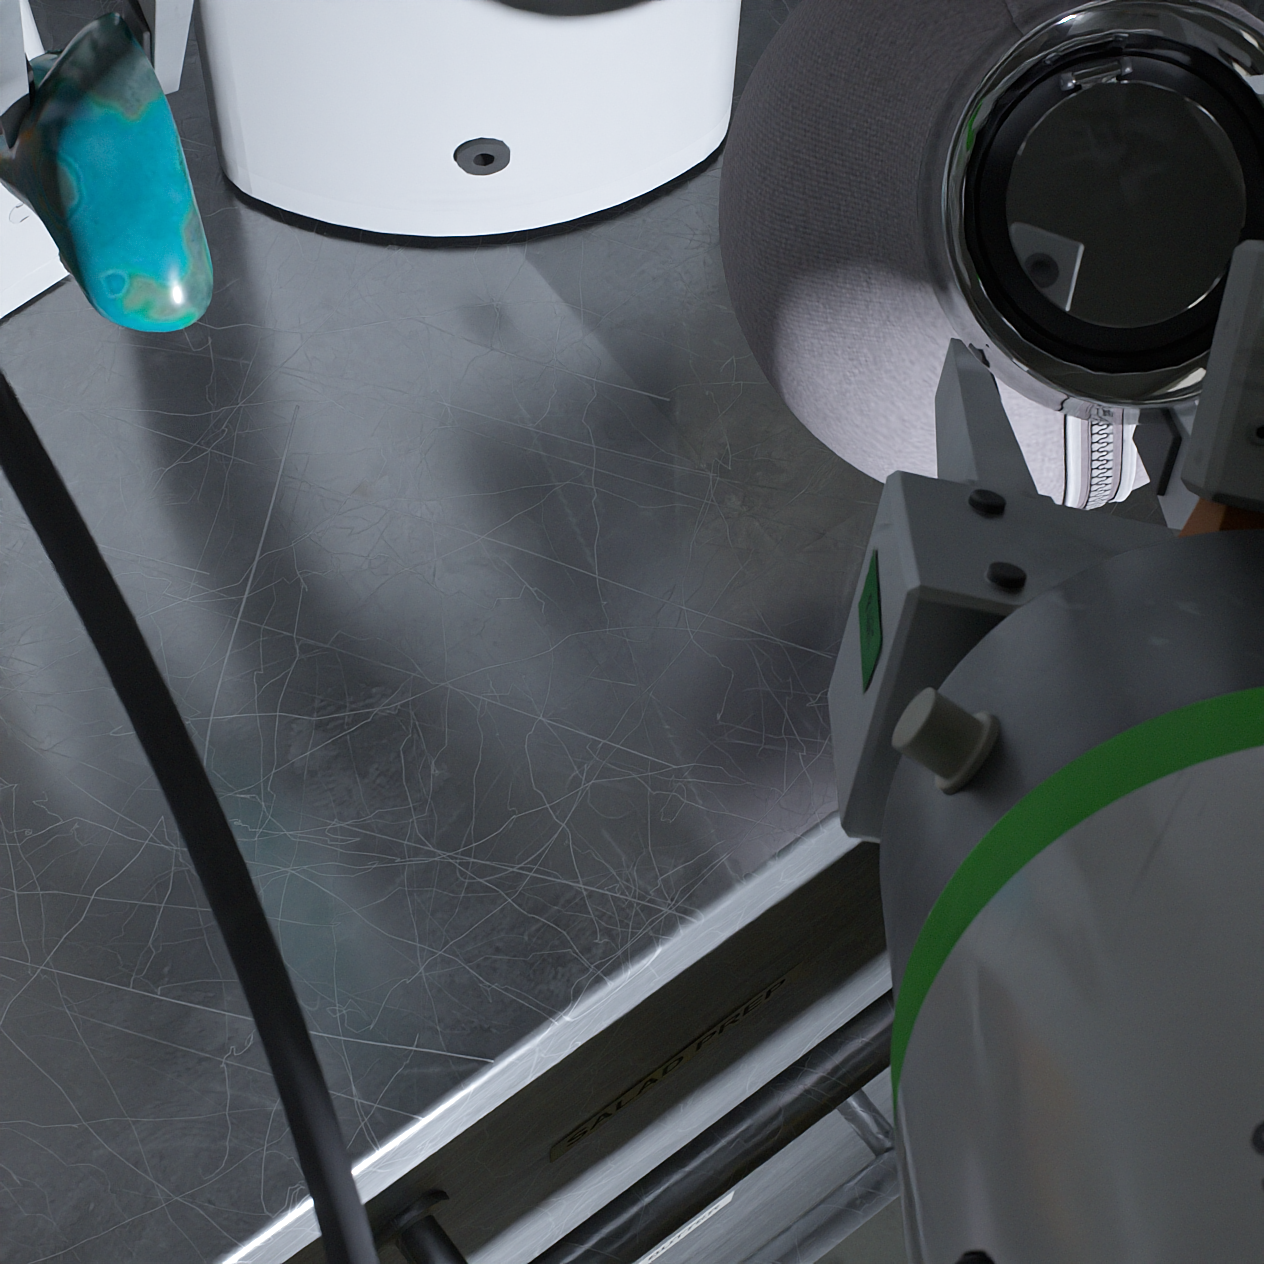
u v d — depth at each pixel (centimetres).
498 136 79.3
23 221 79.1
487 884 74.8
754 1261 114.2
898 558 39.4
